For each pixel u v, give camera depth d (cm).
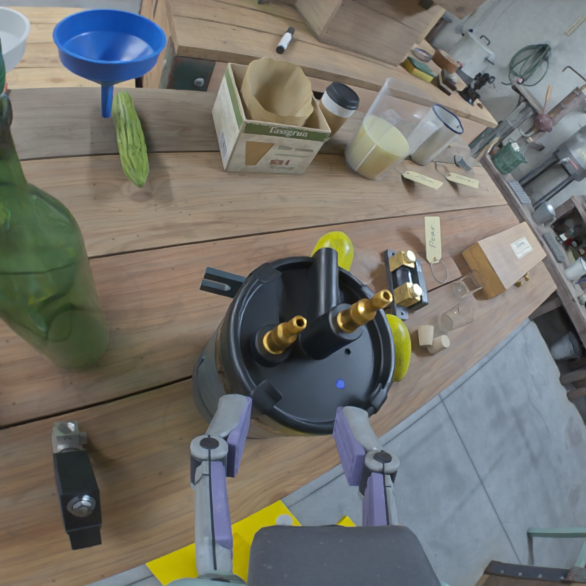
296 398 16.8
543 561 117.9
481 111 117.0
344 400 18.2
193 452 8.2
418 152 73.4
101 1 160.6
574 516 145.6
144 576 56.4
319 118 47.9
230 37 53.1
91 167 33.6
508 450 148.1
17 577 11.5
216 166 44.4
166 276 33.0
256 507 25.5
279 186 48.9
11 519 13.9
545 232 223.2
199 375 24.4
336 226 50.9
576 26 214.5
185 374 29.1
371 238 53.7
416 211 65.0
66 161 32.0
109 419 23.1
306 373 17.9
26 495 15.7
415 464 119.2
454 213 73.2
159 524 20.5
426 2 71.2
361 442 10.6
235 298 17.4
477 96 110.5
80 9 74.7
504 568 98.4
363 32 74.0
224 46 50.5
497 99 288.4
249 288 18.0
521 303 69.9
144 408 25.3
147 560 18.1
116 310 28.3
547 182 266.2
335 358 19.4
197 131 45.7
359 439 10.7
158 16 58.6
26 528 14.2
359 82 71.6
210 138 46.4
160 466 23.4
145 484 21.8
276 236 43.9
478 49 249.3
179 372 28.9
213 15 54.7
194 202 39.6
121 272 30.4
